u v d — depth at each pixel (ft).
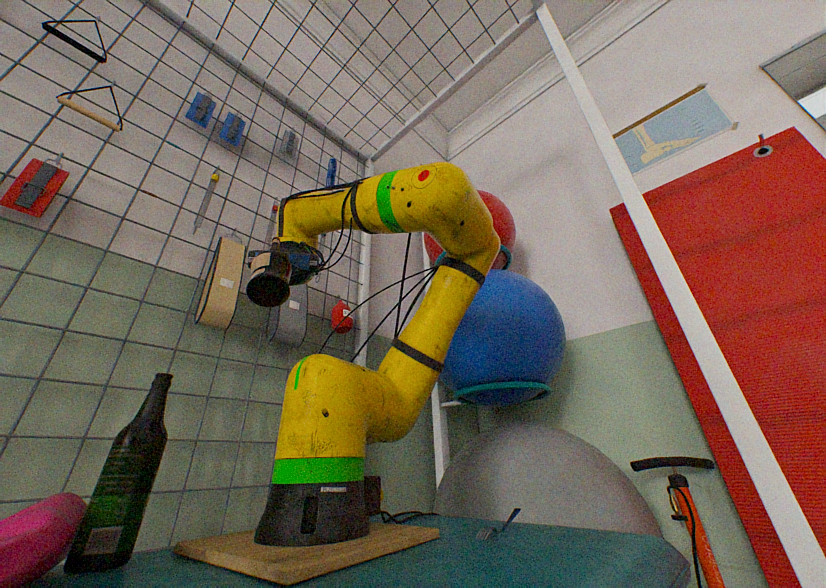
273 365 3.290
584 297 4.972
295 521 1.342
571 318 5.000
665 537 3.525
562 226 5.633
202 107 3.548
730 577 3.136
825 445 2.842
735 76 4.571
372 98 6.823
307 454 1.477
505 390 3.646
